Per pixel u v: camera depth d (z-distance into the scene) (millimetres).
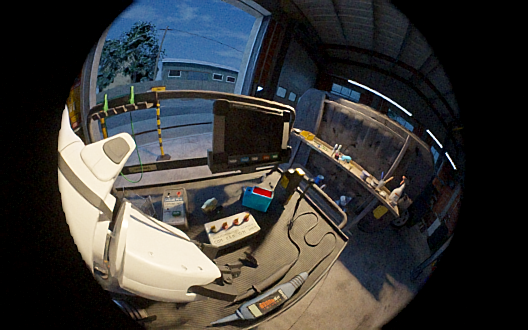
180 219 222
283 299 124
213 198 335
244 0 772
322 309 339
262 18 1411
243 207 365
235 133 289
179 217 226
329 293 490
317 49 3031
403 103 2097
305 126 1572
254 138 325
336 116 1110
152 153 1568
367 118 764
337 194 1352
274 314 97
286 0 971
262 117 320
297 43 2547
